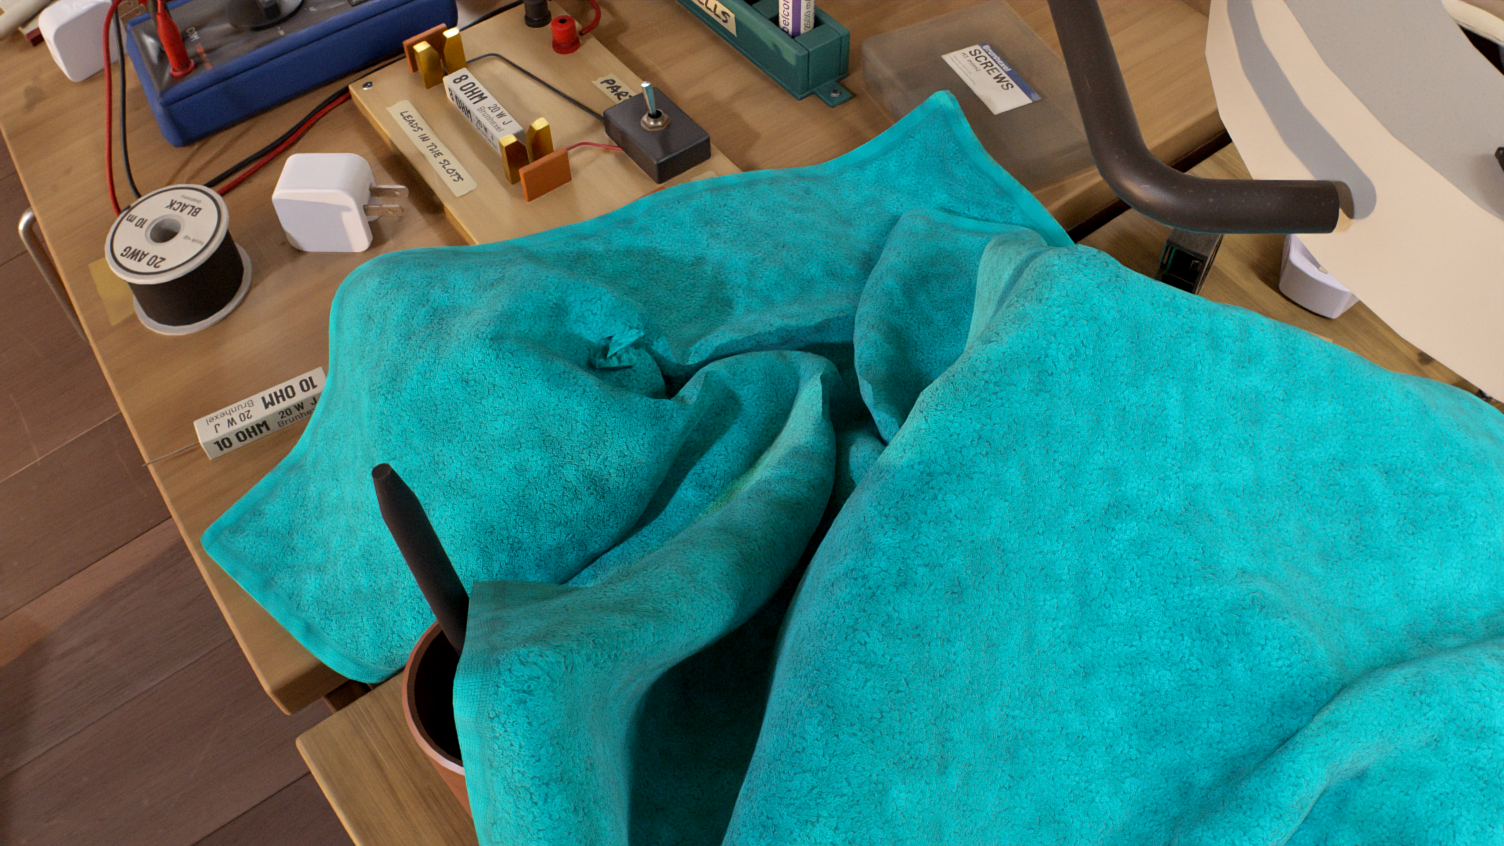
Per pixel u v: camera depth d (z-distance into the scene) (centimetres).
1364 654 39.4
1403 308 18.1
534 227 59.0
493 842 31.1
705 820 37.6
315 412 52.0
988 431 37.7
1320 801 36.6
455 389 46.0
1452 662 35.9
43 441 145.9
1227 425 41.9
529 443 46.3
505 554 46.6
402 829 42.8
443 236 60.2
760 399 50.6
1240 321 42.5
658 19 70.7
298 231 58.2
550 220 59.3
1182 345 41.1
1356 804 35.9
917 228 58.3
